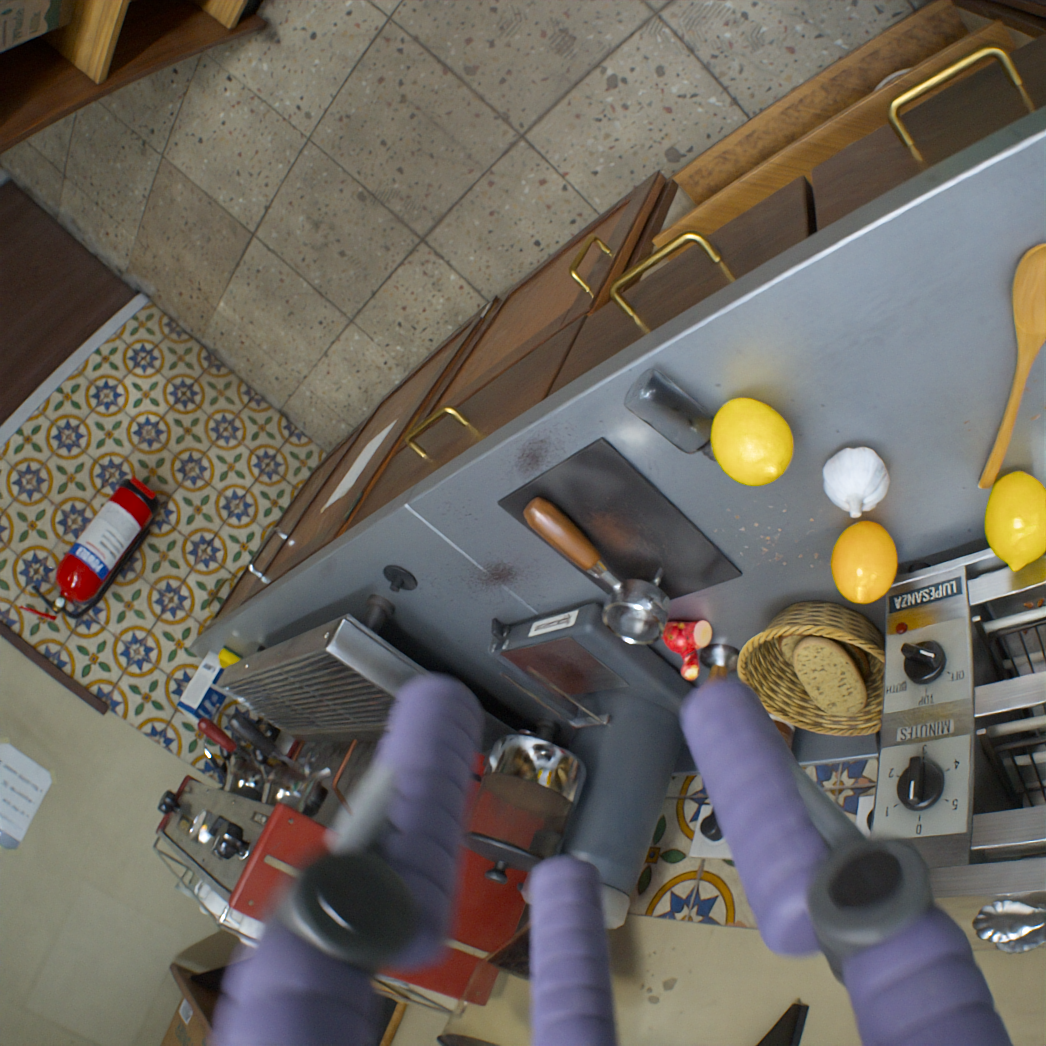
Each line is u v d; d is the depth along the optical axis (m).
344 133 1.341
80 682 1.587
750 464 0.454
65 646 1.586
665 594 0.658
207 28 1.028
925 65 0.562
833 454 0.501
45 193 1.768
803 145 0.718
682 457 0.570
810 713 0.731
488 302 1.468
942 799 0.380
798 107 0.886
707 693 0.099
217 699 1.688
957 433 0.433
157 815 1.611
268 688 1.234
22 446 1.635
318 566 1.005
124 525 1.659
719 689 0.099
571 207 1.324
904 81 0.591
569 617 0.792
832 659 0.630
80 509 1.721
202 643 1.683
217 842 0.754
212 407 2.107
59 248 1.848
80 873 1.403
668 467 0.586
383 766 0.082
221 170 1.520
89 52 0.787
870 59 0.768
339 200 1.499
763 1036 0.578
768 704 0.723
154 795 1.626
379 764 0.084
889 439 0.466
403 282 1.644
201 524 1.976
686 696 0.831
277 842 0.745
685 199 1.079
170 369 2.034
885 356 0.416
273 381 2.151
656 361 0.503
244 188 1.549
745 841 0.071
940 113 0.380
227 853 0.745
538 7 0.992
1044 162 0.263
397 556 0.886
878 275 0.374
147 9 0.939
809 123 0.900
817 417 0.481
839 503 0.485
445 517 0.774
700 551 0.647
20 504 1.595
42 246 1.804
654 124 1.112
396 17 1.080
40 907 1.289
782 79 0.945
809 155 0.725
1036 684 0.370
